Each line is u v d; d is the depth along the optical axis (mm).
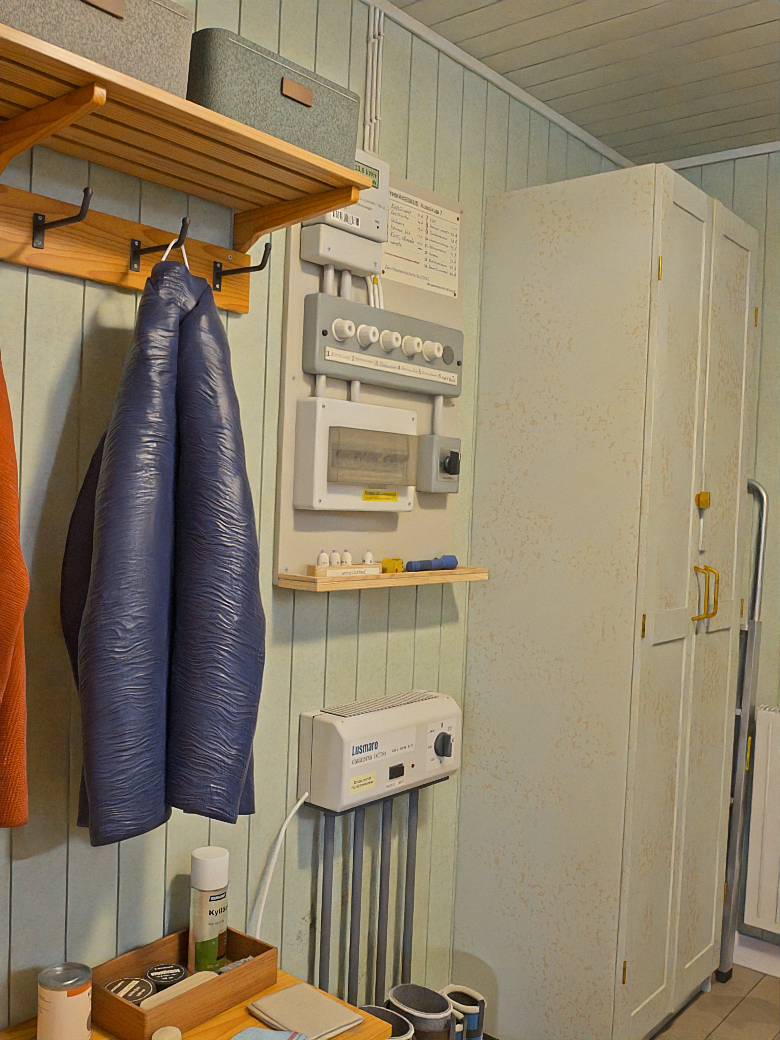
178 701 1341
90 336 1482
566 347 2131
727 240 2290
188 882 1684
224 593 1343
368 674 2033
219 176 1501
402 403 2048
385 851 2029
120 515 1318
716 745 2398
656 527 2042
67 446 1461
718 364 2281
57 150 1393
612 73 2246
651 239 2003
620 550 2046
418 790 2101
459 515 2257
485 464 2270
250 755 1360
